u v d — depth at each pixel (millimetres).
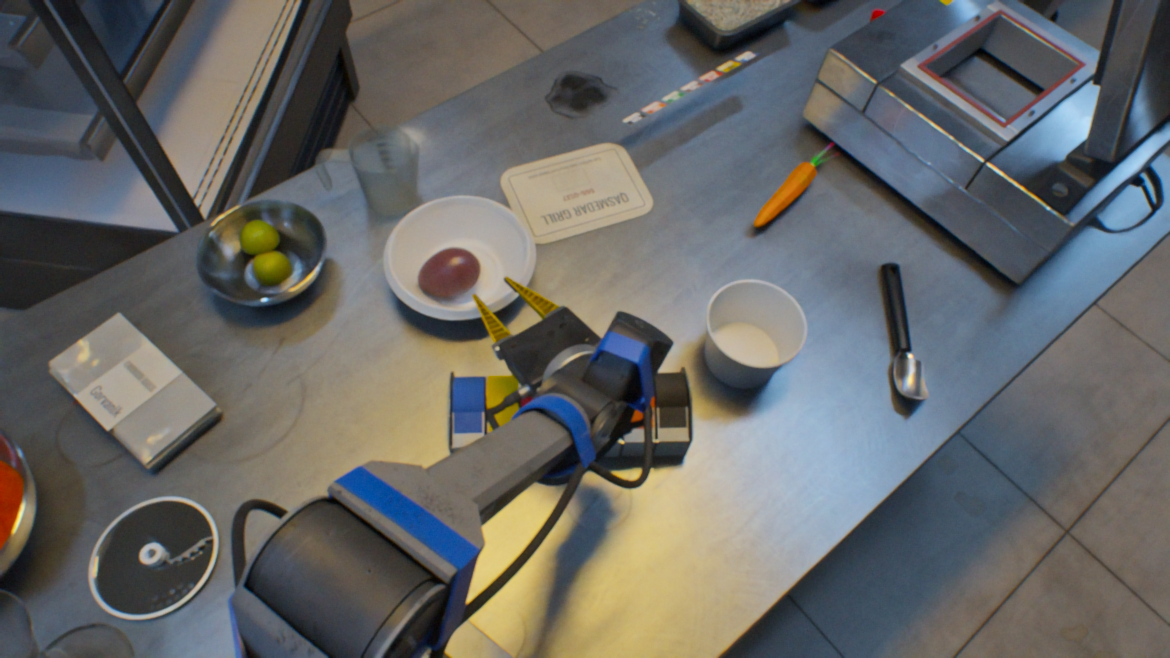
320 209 1038
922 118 995
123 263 978
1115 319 2089
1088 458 1878
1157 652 1659
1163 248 2223
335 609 360
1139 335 2067
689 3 1246
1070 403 1952
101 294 954
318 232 979
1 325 925
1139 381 1996
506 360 784
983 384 958
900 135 1035
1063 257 1066
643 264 1022
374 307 966
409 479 432
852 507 869
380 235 1022
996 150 971
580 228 1044
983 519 1786
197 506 820
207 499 834
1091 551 1762
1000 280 1041
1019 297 1028
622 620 795
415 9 2566
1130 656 1652
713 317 940
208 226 1014
